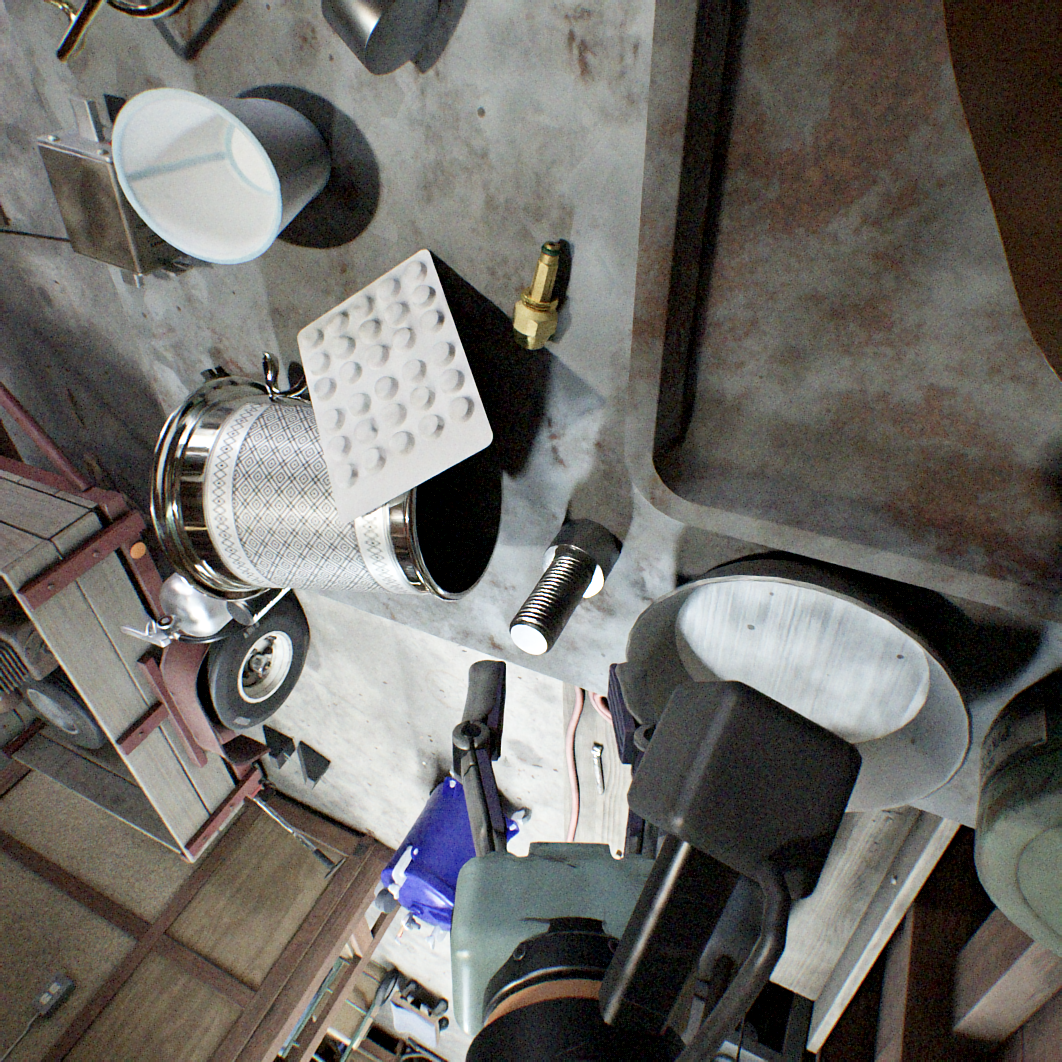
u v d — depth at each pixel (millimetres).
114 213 318
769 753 106
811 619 309
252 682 2266
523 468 338
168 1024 2739
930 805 346
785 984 1495
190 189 301
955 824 892
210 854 3220
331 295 329
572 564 324
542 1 223
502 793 2469
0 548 1644
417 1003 4536
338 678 2518
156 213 293
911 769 310
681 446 279
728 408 269
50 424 2388
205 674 2061
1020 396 223
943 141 196
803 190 217
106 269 1804
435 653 2149
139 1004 2796
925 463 249
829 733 109
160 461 309
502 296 290
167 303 383
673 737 117
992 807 267
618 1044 135
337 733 2786
